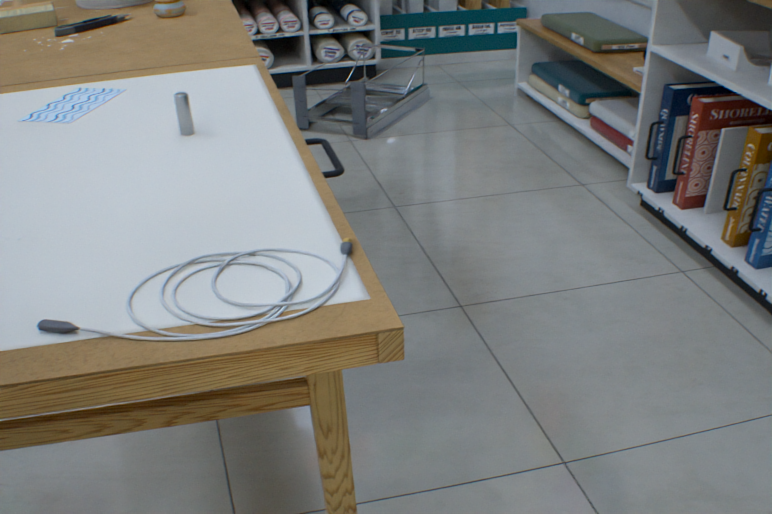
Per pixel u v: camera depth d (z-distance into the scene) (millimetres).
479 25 3719
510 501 1430
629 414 1630
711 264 2150
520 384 1725
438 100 3336
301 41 3463
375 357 681
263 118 1104
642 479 1467
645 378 1732
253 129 1068
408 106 3211
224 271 747
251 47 1443
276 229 818
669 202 2284
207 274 743
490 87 3485
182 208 864
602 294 2029
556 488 1455
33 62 1419
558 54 3304
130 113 1142
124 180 933
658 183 2314
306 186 906
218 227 824
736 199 1988
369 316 681
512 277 2107
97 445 1564
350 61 3497
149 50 1453
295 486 1471
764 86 1806
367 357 679
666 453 1526
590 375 1746
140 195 895
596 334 1879
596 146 2885
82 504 1423
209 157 987
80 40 1550
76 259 771
